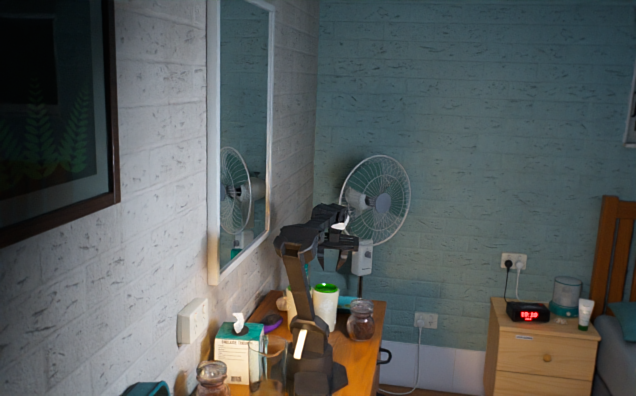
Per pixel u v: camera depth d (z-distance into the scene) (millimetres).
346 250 1733
